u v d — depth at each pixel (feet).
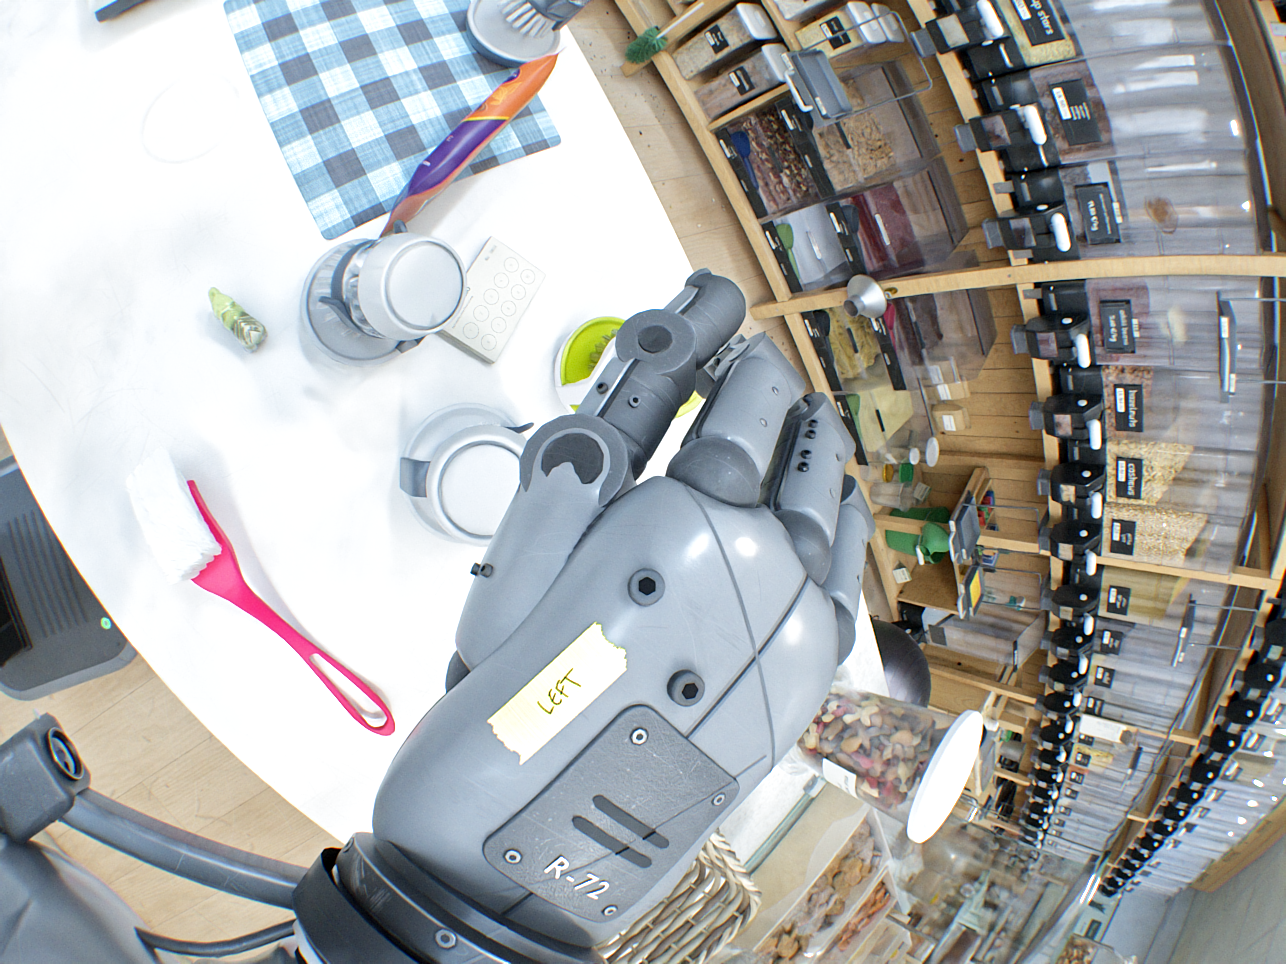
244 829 2.890
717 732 0.290
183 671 0.871
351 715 1.098
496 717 0.259
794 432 0.437
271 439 0.991
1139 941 6.365
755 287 5.595
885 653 5.126
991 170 2.856
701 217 5.071
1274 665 2.498
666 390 0.377
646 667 0.275
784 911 1.902
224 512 0.935
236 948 0.173
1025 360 4.921
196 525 0.733
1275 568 2.357
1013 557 6.714
